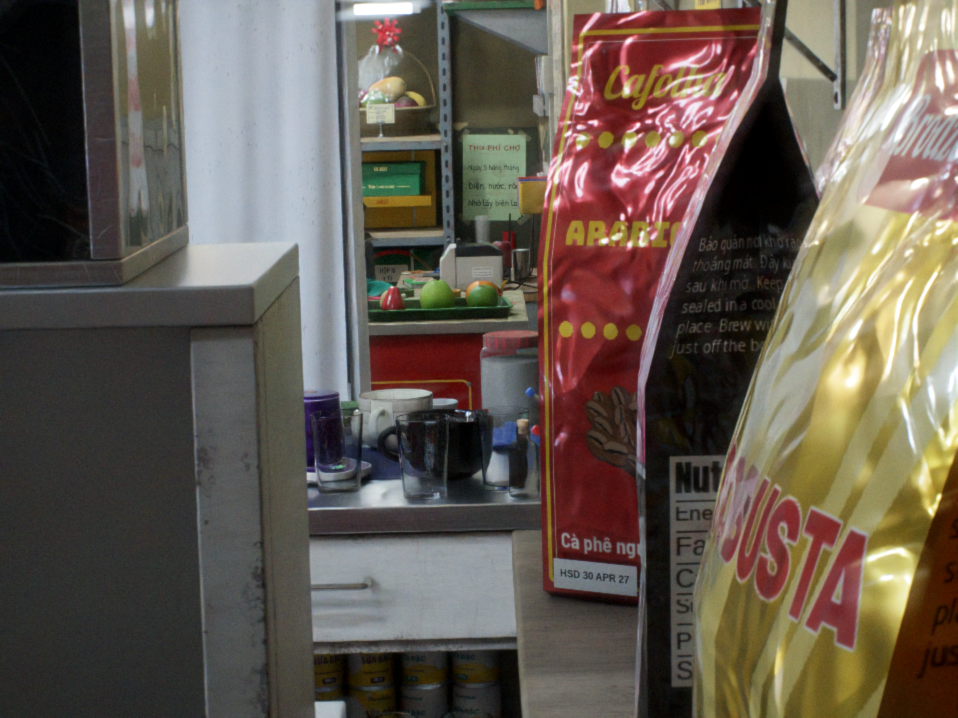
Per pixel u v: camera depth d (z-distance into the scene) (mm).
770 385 284
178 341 1214
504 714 3375
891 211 267
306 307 3584
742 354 482
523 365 3342
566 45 5079
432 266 7766
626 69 797
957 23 272
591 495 791
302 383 1219
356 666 3239
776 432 274
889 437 237
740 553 269
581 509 794
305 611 1200
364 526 2845
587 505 792
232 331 983
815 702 237
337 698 3253
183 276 1025
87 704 1240
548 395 797
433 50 7749
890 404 239
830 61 1256
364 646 2896
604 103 795
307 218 3568
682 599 488
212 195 3565
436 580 2870
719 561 279
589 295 783
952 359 231
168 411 1219
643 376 487
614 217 780
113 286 985
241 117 3550
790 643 246
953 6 274
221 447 989
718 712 269
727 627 266
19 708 1241
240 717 1005
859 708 230
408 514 2843
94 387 1217
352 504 2858
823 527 246
